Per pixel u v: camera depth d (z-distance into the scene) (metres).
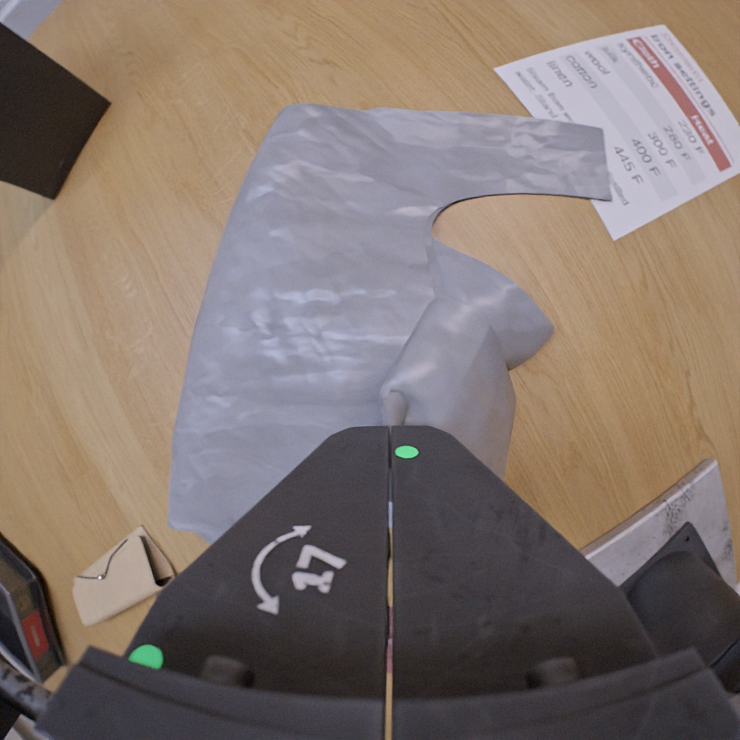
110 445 0.240
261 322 0.173
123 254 0.224
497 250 0.191
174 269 0.219
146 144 0.214
